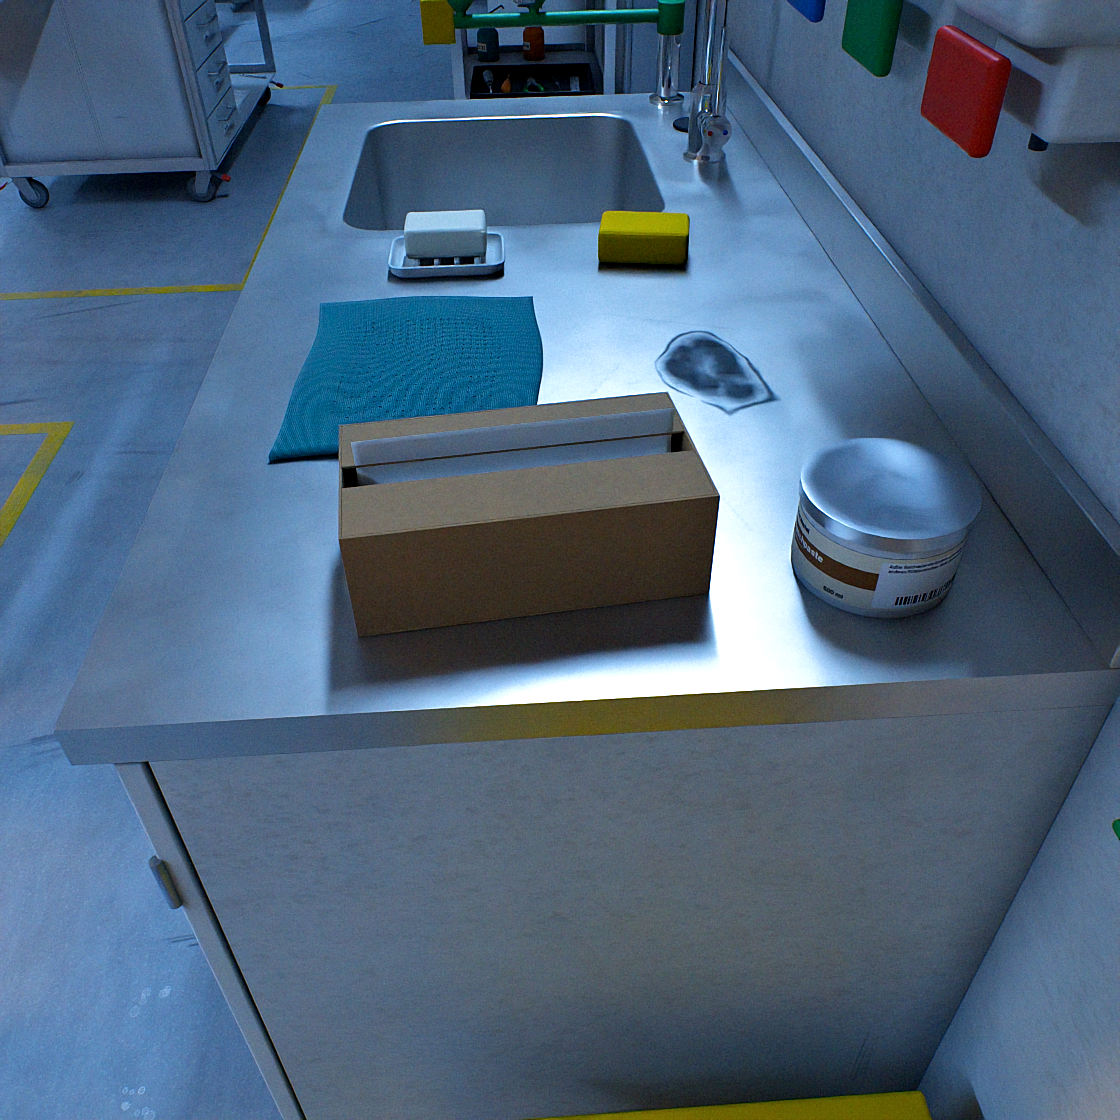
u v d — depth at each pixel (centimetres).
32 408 254.9
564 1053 82.3
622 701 54.8
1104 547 55.5
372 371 82.6
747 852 65.0
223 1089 125.0
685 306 92.0
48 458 236.7
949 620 59.0
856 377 81.4
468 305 91.7
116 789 161.2
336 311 91.2
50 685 179.4
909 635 58.0
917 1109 74.1
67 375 268.0
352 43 559.4
